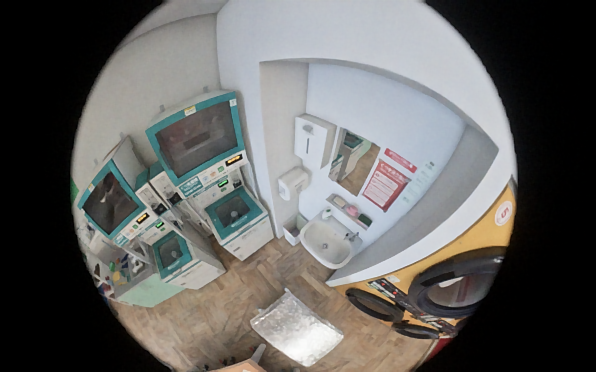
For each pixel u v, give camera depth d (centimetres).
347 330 95.4
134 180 48.2
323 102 75.1
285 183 106.1
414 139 46.5
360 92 55.3
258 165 106.3
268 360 63.5
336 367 50.2
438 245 26.0
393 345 54.6
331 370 47.0
